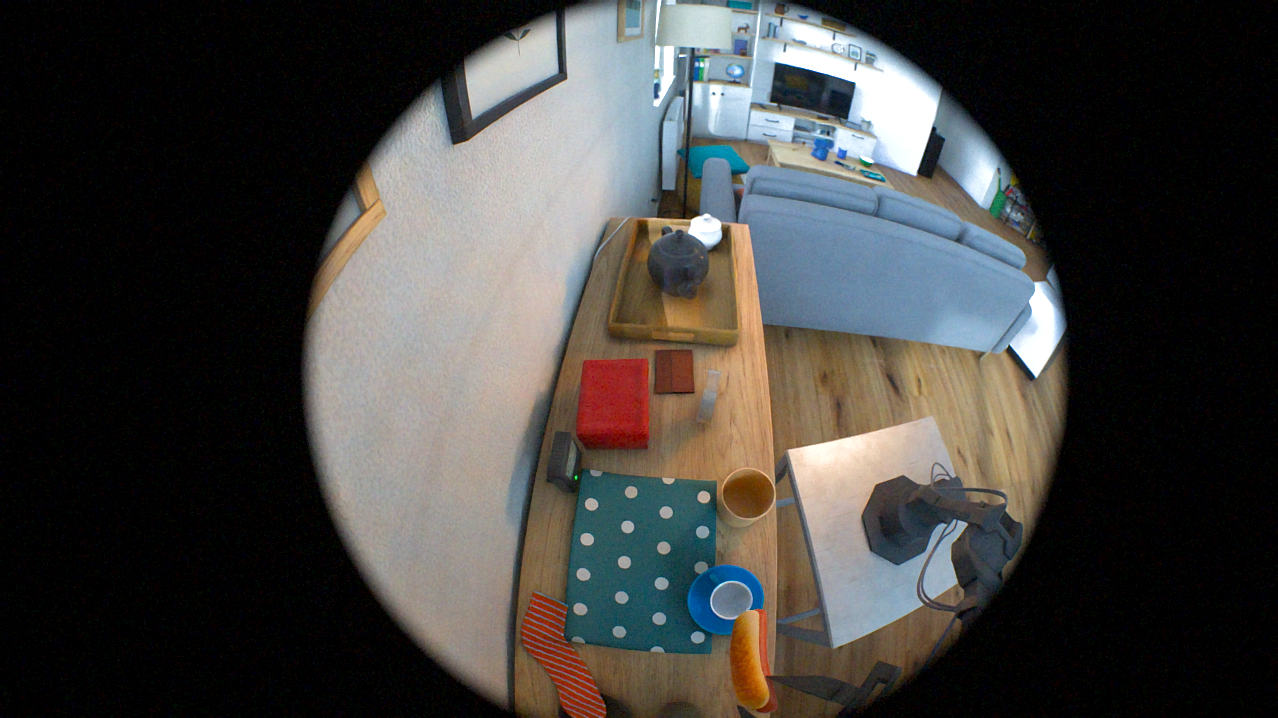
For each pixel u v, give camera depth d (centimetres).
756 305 83.1
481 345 41.7
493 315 44.3
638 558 51.6
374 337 21.6
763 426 65.8
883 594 57.4
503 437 49.2
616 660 41.4
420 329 28.5
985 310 139.6
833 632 53.6
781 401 161.9
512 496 51.6
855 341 184.8
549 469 50.5
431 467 30.6
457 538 34.1
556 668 38.9
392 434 24.4
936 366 178.7
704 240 88.3
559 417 64.9
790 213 118.0
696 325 77.9
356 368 19.5
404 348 26.2
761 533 54.6
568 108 55.1
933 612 102.0
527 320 56.1
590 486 57.2
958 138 371.1
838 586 59.4
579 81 55.9
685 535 54.2
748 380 71.3
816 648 100.0
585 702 34.6
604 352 73.6
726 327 78.0
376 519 20.4
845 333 187.6
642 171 161.7
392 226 21.4
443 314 32.4
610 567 50.3
